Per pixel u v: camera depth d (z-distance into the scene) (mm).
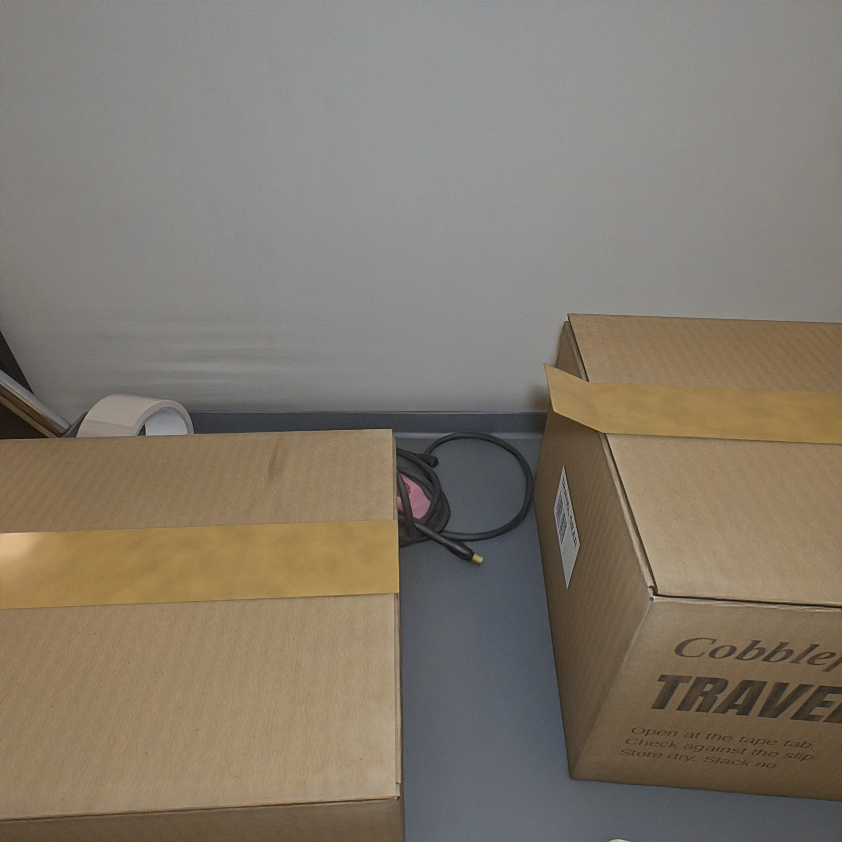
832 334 368
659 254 483
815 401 303
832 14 378
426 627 398
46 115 417
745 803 309
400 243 477
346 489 324
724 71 398
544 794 313
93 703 223
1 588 266
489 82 403
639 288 502
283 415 564
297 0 374
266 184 447
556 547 386
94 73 400
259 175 443
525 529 474
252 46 390
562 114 416
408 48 390
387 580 271
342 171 441
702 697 250
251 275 496
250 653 241
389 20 380
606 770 306
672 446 273
